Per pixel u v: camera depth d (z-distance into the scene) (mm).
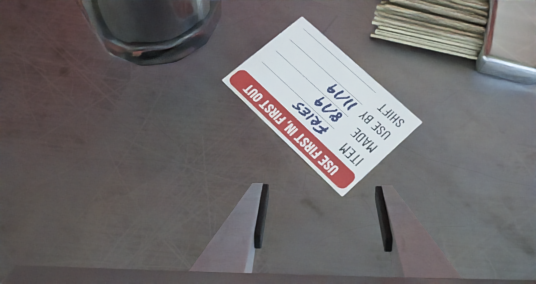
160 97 289
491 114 286
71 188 272
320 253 261
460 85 292
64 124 284
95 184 272
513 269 258
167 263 259
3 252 261
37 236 263
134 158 277
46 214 267
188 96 289
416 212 268
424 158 277
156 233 264
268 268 258
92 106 287
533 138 281
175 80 292
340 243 263
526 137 281
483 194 271
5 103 288
